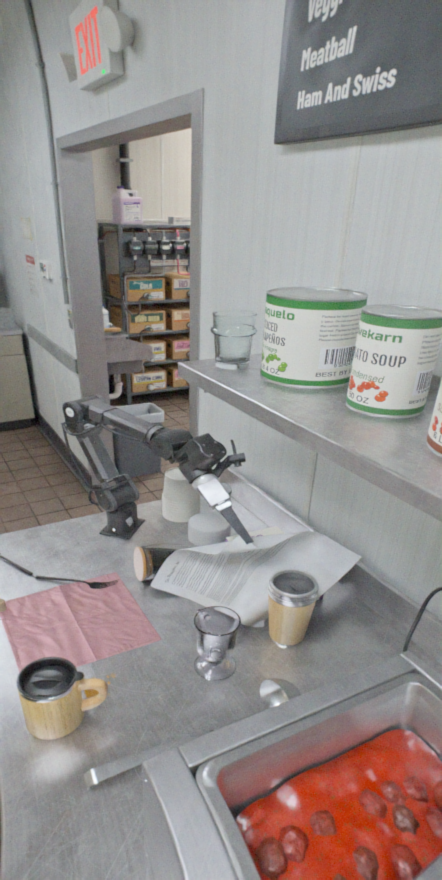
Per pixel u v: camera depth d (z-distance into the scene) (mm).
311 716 697
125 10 1577
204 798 603
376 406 808
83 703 904
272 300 909
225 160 1322
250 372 1024
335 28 921
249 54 1161
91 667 1021
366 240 1003
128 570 1297
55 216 2544
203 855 558
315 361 914
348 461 707
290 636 1063
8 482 3340
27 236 3187
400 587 1142
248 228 1308
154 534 1441
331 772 699
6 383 3865
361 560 1233
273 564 1183
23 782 820
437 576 1046
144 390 4672
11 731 892
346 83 918
